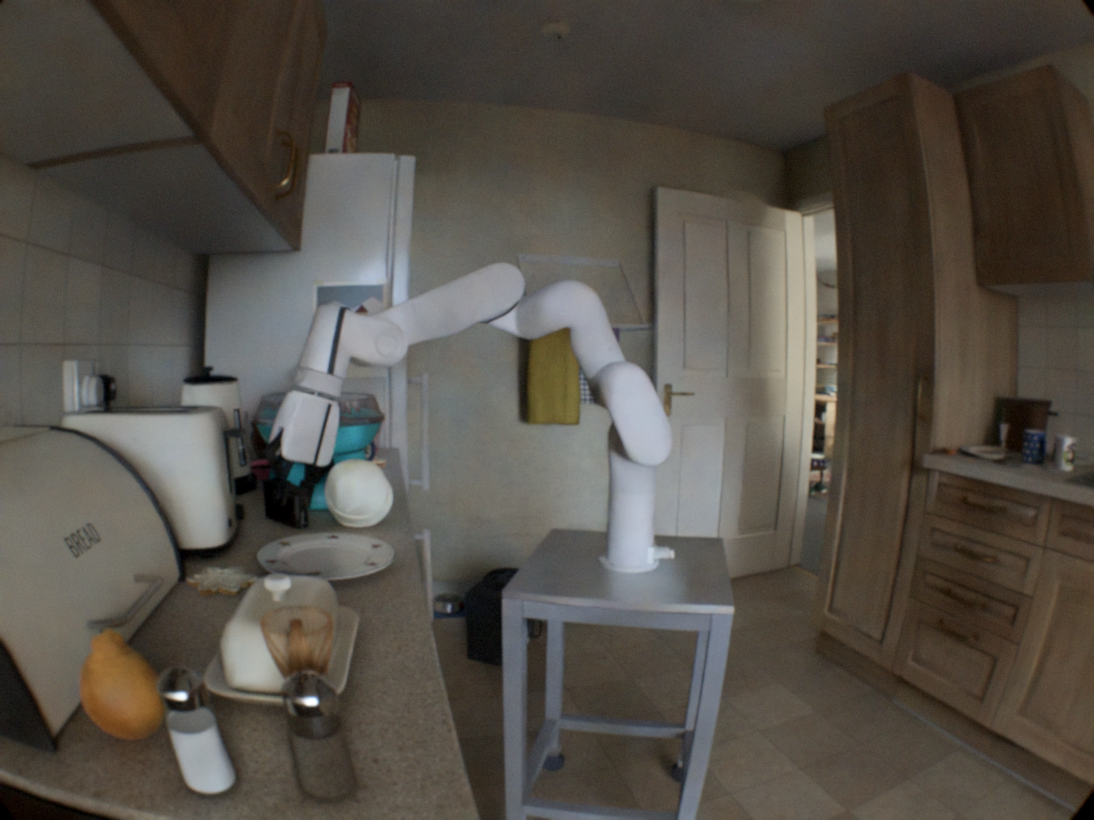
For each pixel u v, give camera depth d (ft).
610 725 4.778
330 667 1.472
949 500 4.944
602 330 3.759
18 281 1.947
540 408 8.876
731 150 9.967
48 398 2.331
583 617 3.433
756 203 10.164
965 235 5.205
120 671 0.962
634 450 3.611
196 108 1.857
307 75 4.329
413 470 9.068
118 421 2.096
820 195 9.280
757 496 10.125
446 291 3.285
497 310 3.487
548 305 3.593
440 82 7.945
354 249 5.347
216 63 1.963
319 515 3.114
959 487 4.807
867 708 5.490
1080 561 3.244
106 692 0.912
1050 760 2.948
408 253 5.482
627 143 9.477
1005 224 4.757
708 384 9.635
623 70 7.495
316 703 0.935
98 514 1.509
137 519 1.744
